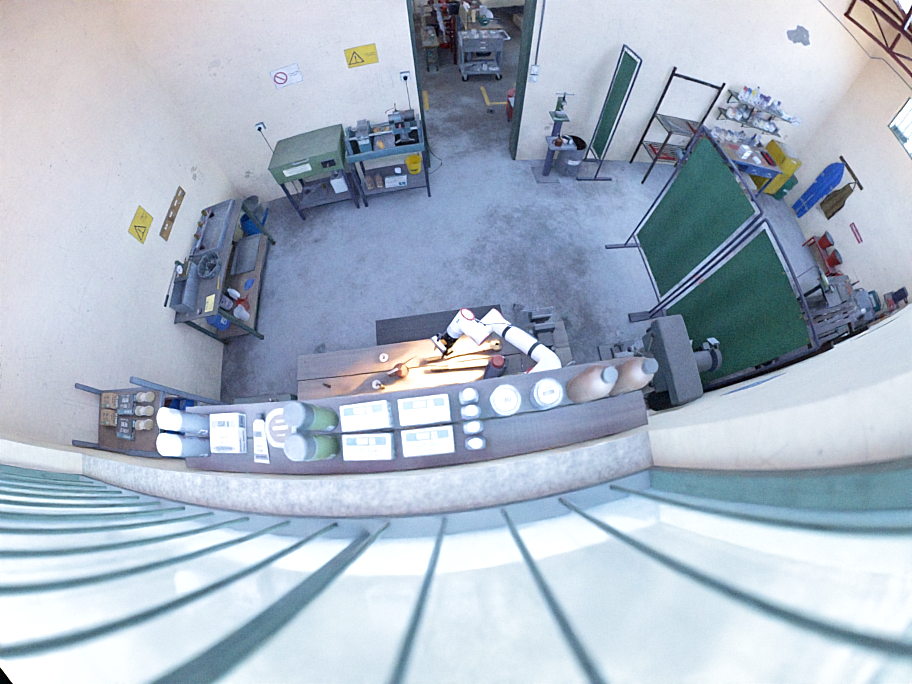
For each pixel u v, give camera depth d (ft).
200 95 6.312
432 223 11.128
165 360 6.679
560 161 11.463
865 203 6.533
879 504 0.305
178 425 2.177
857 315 6.599
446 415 2.548
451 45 15.716
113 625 0.219
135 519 1.439
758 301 5.106
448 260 10.595
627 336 9.630
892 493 0.263
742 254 5.391
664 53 7.048
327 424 2.499
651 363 2.145
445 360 6.506
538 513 1.913
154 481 1.981
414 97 8.904
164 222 6.670
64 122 2.225
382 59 7.342
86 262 3.897
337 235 11.063
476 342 5.059
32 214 2.064
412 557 1.910
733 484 1.125
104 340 4.486
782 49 5.007
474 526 1.893
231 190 10.339
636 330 9.693
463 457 2.617
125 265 5.251
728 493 1.152
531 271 10.426
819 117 7.243
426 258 10.634
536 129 10.747
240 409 2.740
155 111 5.341
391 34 6.589
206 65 5.475
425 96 14.131
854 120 5.299
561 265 10.501
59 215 2.868
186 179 7.531
